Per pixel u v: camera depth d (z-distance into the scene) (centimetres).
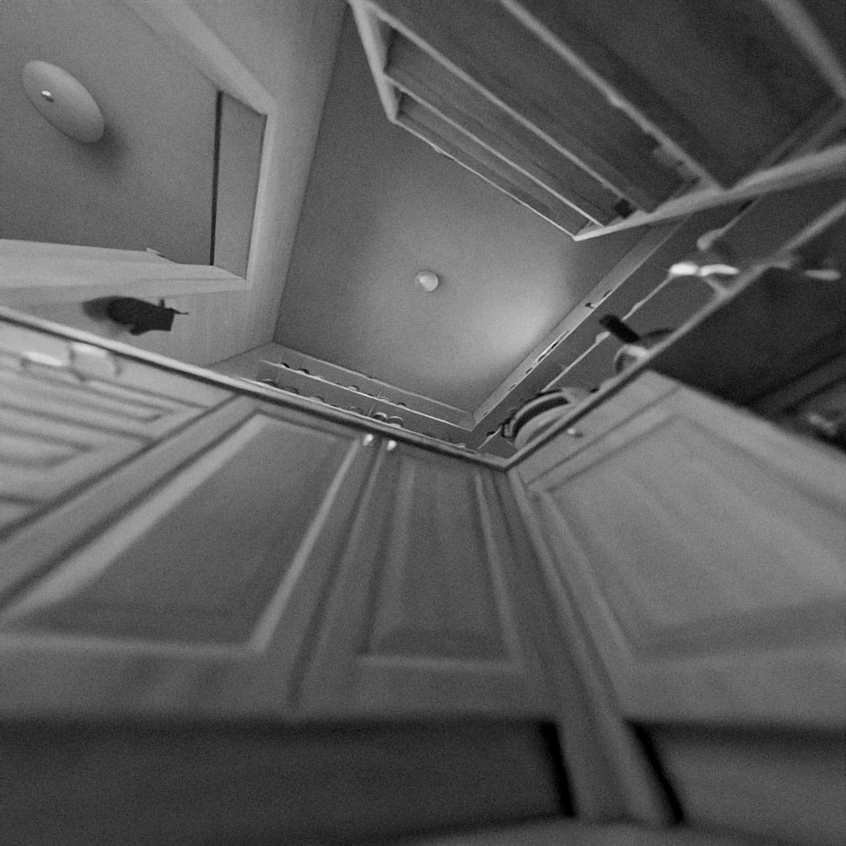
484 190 163.9
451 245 183.6
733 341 69.0
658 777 63.5
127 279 96.6
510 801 39.1
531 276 196.5
